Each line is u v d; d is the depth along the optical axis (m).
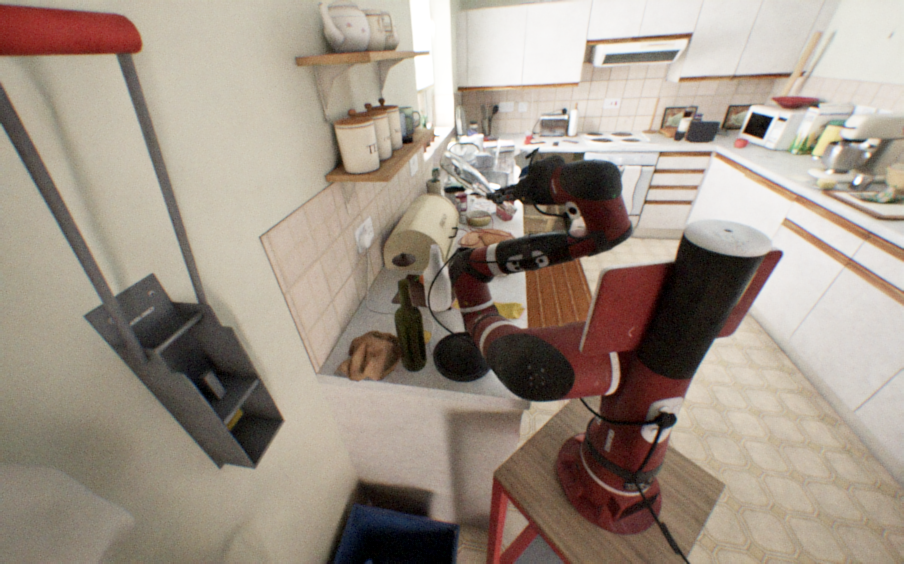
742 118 3.075
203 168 0.573
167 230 0.518
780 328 2.021
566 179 0.667
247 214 0.677
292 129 0.800
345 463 1.212
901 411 1.397
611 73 3.078
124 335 0.407
